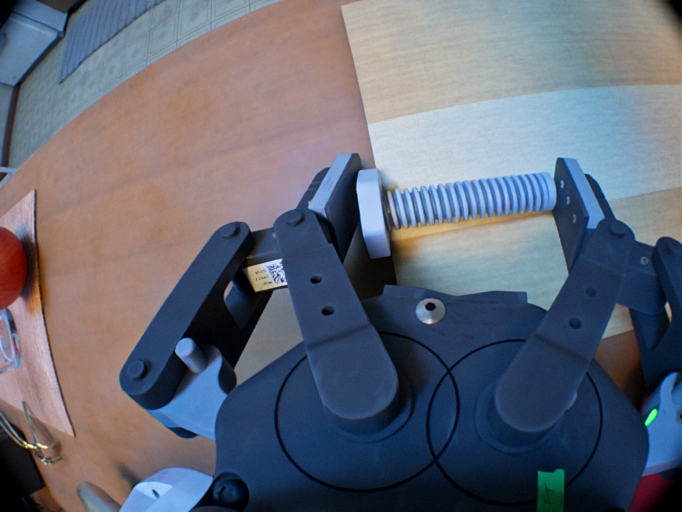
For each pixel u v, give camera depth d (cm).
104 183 19.7
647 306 7.3
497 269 13.0
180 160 17.7
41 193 22.7
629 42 10.9
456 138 13.5
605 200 9.2
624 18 10.8
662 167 10.7
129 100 19.3
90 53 122.8
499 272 13.0
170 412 6.8
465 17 13.2
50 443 24.0
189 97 17.7
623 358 11.6
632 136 11.2
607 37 11.2
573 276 6.2
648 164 11.0
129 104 19.3
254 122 16.5
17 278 20.1
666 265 6.2
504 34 12.8
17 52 121.2
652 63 10.5
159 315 8.2
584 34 11.6
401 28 14.1
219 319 8.9
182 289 8.8
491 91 13.0
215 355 8.0
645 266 7.0
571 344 5.2
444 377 5.9
